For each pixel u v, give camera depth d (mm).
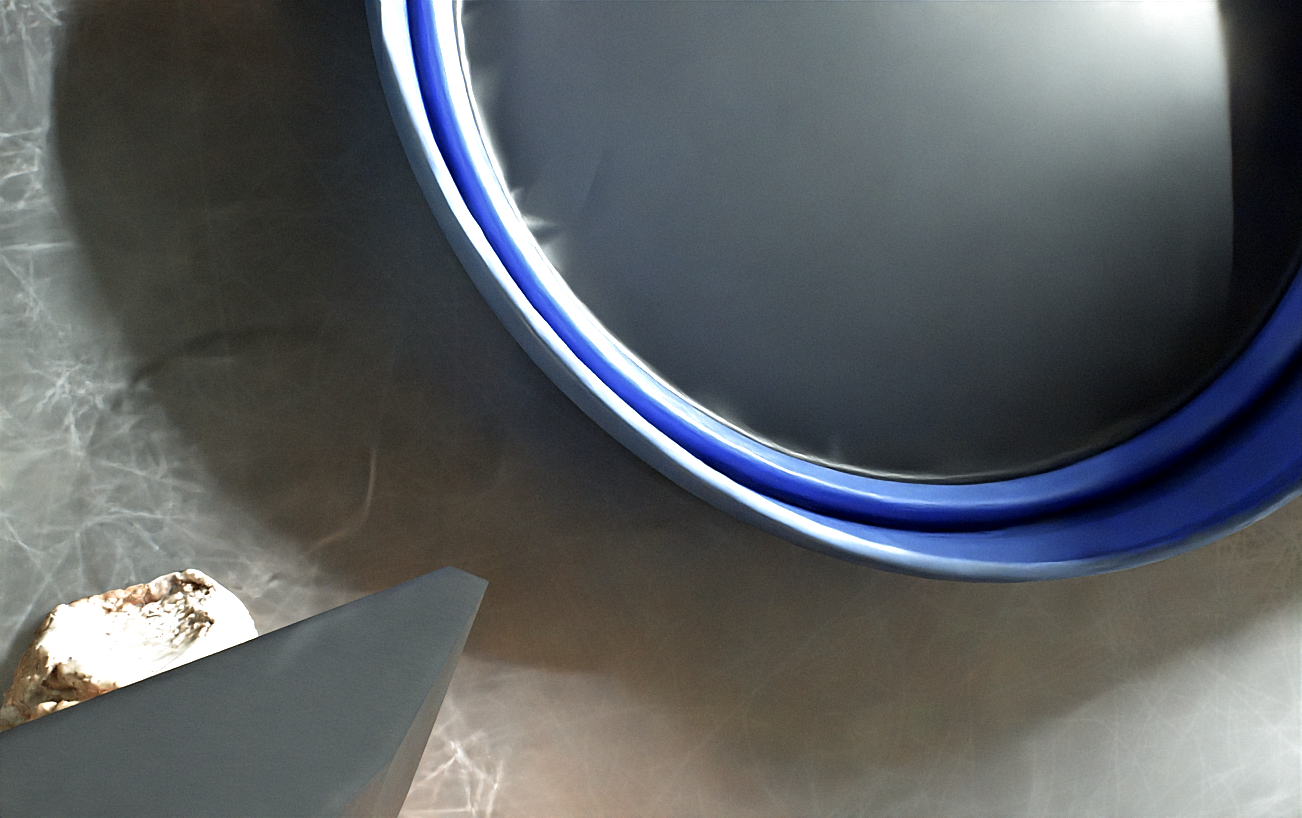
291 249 252
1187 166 283
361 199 255
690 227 262
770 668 263
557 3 261
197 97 251
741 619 262
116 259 246
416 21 250
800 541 234
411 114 223
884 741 266
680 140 263
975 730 269
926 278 270
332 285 253
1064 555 252
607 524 259
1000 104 274
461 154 247
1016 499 261
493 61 259
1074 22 279
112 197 247
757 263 264
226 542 246
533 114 259
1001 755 270
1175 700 277
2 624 238
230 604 241
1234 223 285
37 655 228
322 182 254
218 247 250
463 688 252
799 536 232
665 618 260
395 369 254
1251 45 289
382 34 224
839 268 267
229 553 246
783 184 265
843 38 269
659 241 261
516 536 256
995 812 269
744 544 264
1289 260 287
